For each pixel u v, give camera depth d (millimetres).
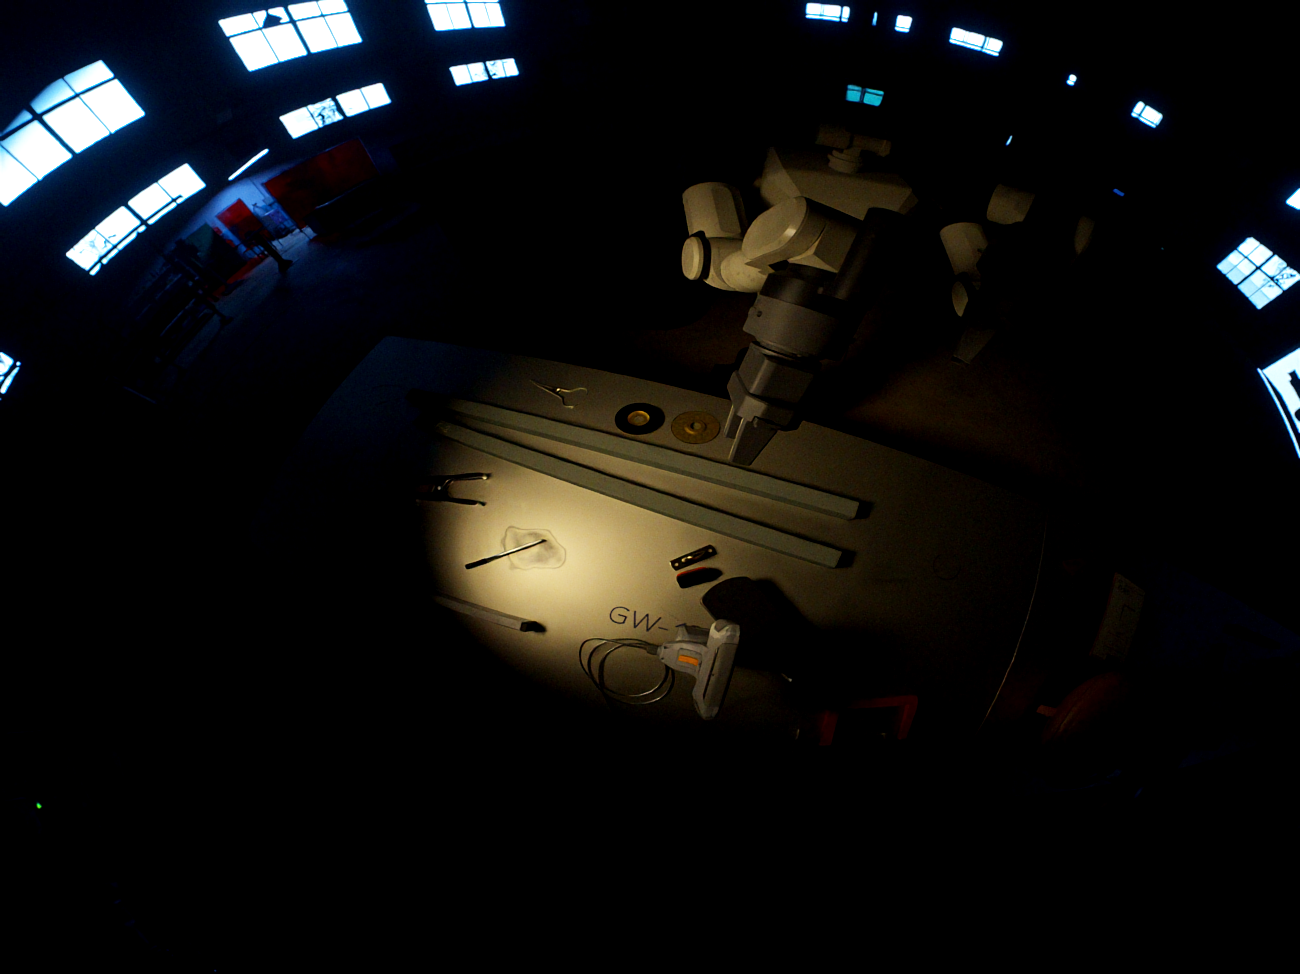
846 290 221
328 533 776
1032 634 615
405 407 909
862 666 633
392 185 916
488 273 1659
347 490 821
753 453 353
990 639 626
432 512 789
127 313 2042
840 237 213
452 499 771
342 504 806
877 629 661
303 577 731
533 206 1177
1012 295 241
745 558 731
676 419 849
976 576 685
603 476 763
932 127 5172
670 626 686
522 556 747
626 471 809
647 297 1674
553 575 730
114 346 2185
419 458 844
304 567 741
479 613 655
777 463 803
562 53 4079
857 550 726
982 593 669
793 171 381
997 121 3703
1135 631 556
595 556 743
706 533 753
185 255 2150
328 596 712
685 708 620
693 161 394
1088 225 159
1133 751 222
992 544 709
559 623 693
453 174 928
